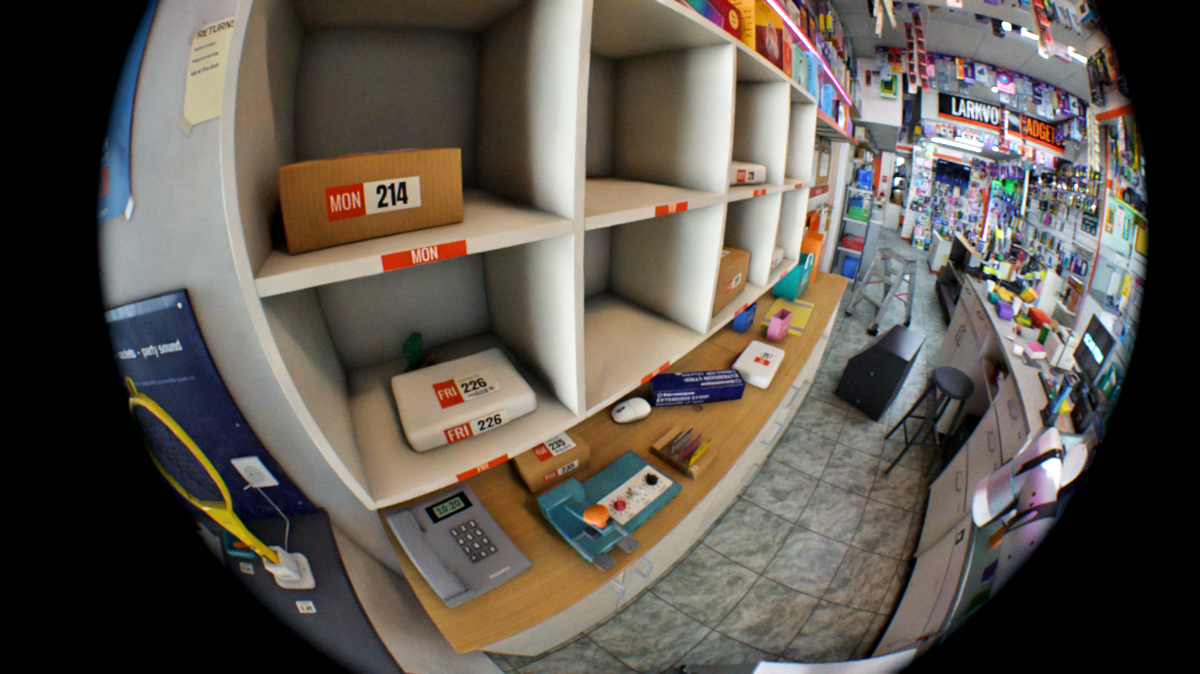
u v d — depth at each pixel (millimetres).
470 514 391
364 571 255
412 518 321
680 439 625
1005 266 1764
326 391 225
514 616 228
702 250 571
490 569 304
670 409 792
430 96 410
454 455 289
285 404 286
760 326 1207
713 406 797
